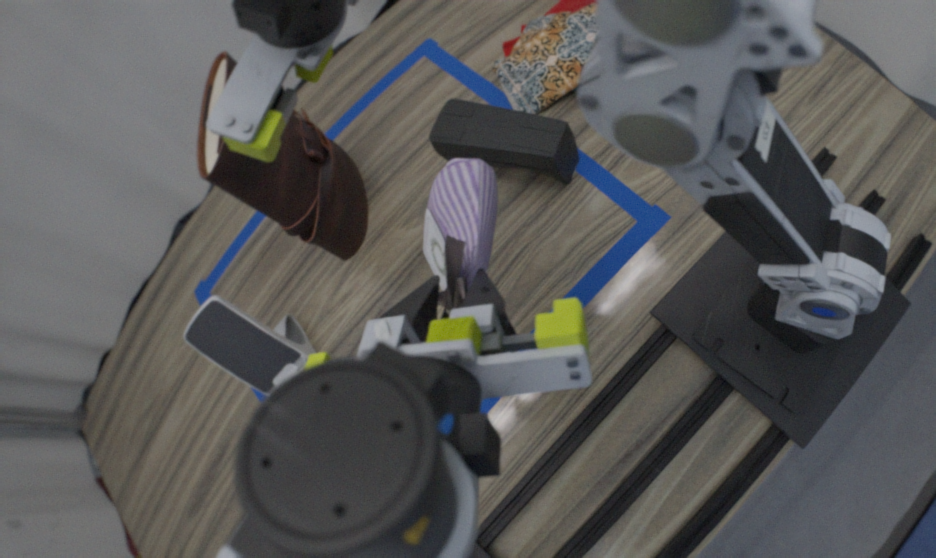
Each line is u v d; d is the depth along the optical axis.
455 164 0.268
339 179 0.435
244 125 0.162
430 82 0.515
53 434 0.383
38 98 0.201
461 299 0.259
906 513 1.200
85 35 0.212
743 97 0.157
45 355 0.347
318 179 0.396
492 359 0.208
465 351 0.197
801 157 0.251
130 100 0.308
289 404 0.101
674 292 0.454
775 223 0.237
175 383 0.452
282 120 0.182
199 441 0.443
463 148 0.438
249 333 0.379
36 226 0.266
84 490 0.389
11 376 0.300
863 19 0.491
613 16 0.117
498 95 0.512
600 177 0.497
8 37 0.148
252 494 0.084
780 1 0.100
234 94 0.158
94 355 0.437
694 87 0.141
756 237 0.259
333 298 0.473
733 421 0.464
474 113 0.437
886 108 0.523
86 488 0.396
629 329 0.475
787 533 1.188
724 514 0.431
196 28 0.323
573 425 0.440
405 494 0.096
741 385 0.443
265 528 0.081
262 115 0.168
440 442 0.110
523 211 0.490
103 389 0.445
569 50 0.480
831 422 1.233
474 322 0.207
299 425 0.098
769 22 0.105
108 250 0.383
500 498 0.448
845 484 1.209
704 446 0.460
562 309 0.216
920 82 0.499
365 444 0.101
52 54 0.195
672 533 0.447
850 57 0.534
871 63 1.414
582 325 0.212
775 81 0.164
